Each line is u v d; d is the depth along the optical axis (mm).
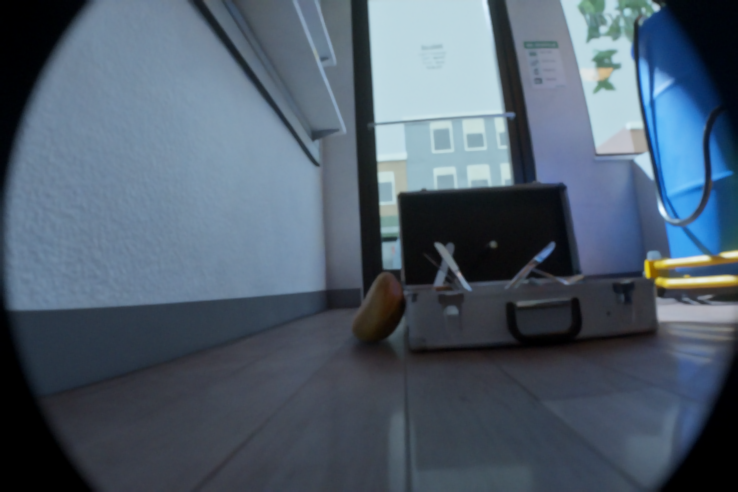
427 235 869
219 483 182
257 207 964
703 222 774
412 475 190
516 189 881
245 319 841
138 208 499
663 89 858
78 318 373
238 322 803
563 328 539
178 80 606
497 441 225
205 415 295
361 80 1941
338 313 1415
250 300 877
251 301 882
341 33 1959
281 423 278
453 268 749
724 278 687
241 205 865
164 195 565
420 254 860
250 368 486
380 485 181
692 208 807
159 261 544
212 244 716
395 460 210
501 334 544
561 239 844
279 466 205
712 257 725
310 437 250
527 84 1817
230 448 230
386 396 341
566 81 1800
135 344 468
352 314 1333
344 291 1762
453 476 186
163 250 556
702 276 818
